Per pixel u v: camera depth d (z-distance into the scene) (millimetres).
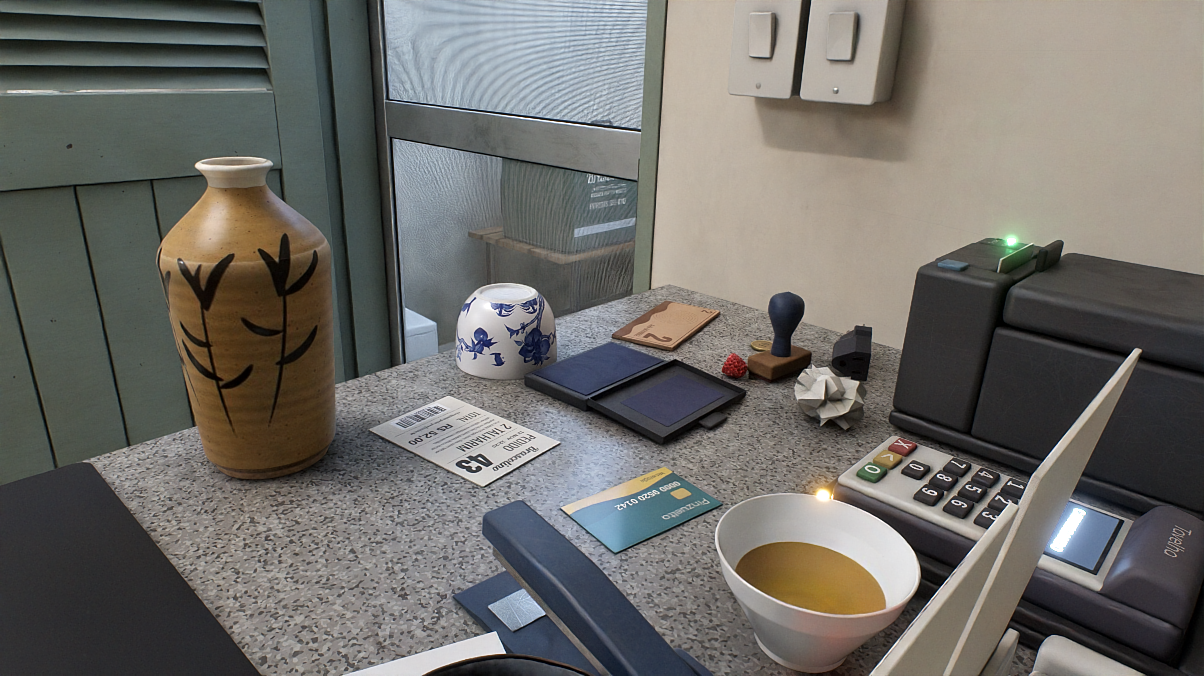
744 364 645
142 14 1216
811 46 718
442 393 603
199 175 1341
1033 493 111
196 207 435
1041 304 477
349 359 1694
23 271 1198
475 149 1372
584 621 304
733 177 863
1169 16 568
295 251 437
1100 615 343
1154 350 441
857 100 699
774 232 843
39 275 1215
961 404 527
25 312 1215
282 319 439
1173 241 598
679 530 441
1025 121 649
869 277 779
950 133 693
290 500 456
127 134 1240
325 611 368
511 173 1335
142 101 1242
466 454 512
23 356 1230
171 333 1380
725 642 358
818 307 828
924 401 544
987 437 520
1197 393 432
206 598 374
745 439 548
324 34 1461
